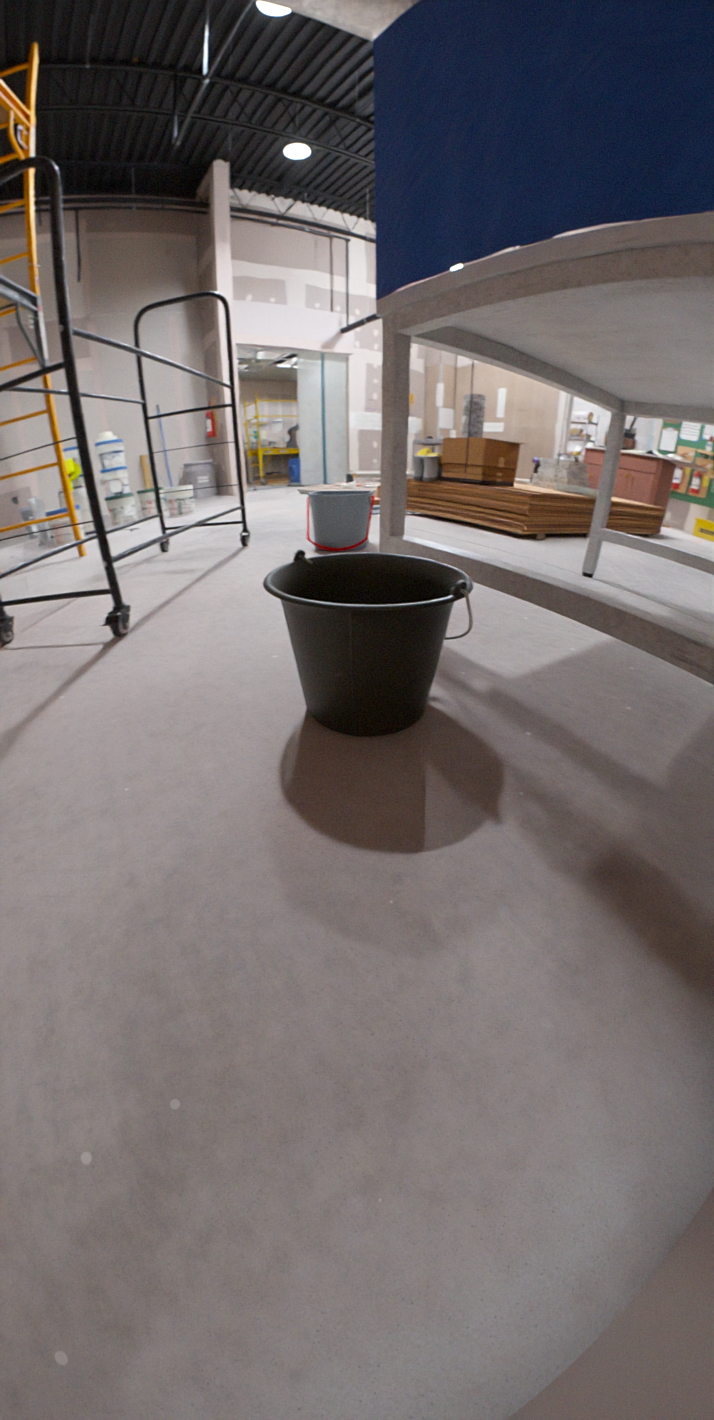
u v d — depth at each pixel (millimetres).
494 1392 83
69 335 591
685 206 200
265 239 3913
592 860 451
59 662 924
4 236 2383
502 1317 128
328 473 6813
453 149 333
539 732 665
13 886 410
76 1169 198
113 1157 212
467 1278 154
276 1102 263
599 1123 231
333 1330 128
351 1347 118
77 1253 147
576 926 383
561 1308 125
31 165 315
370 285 5042
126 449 5026
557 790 552
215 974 352
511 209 347
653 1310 94
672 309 404
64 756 617
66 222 2680
